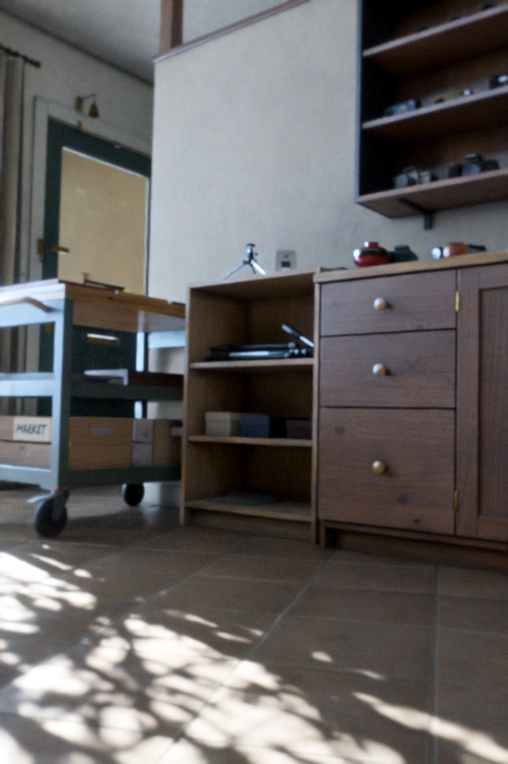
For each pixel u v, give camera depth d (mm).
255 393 3022
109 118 4682
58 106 4360
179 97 3425
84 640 1327
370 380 2215
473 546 2054
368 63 2569
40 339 4262
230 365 2669
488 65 2494
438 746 925
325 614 1539
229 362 2673
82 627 1407
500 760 890
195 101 3359
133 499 3285
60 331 2424
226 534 2561
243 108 3178
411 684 1141
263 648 1303
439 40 2417
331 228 2865
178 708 1027
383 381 2188
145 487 3409
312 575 1928
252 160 3131
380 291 2210
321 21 2947
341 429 2268
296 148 2991
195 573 1914
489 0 2504
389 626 1460
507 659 1272
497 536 1954
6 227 3912
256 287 2762
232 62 3231
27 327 4174
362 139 2529
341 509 2253
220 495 2919
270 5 3990
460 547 2077
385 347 2190
